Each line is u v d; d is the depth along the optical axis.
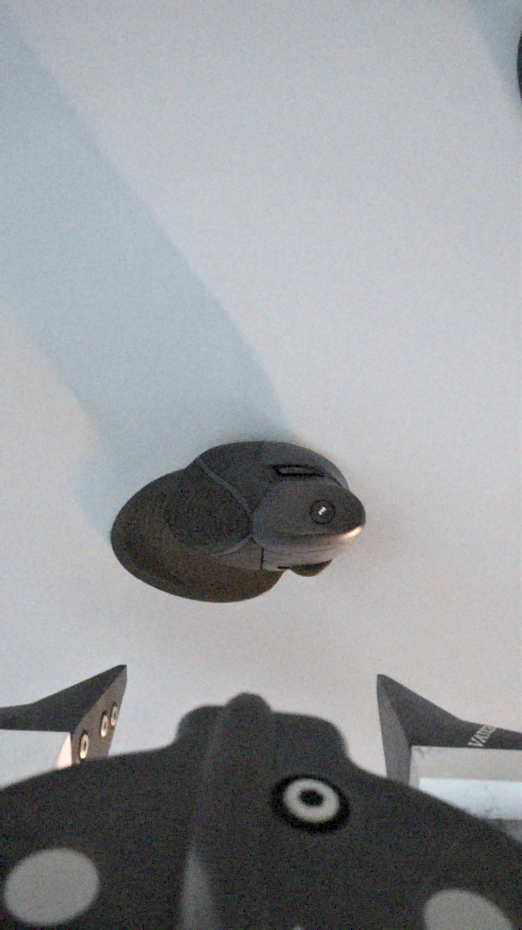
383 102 0.323
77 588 0.332
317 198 0.325
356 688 0.337
